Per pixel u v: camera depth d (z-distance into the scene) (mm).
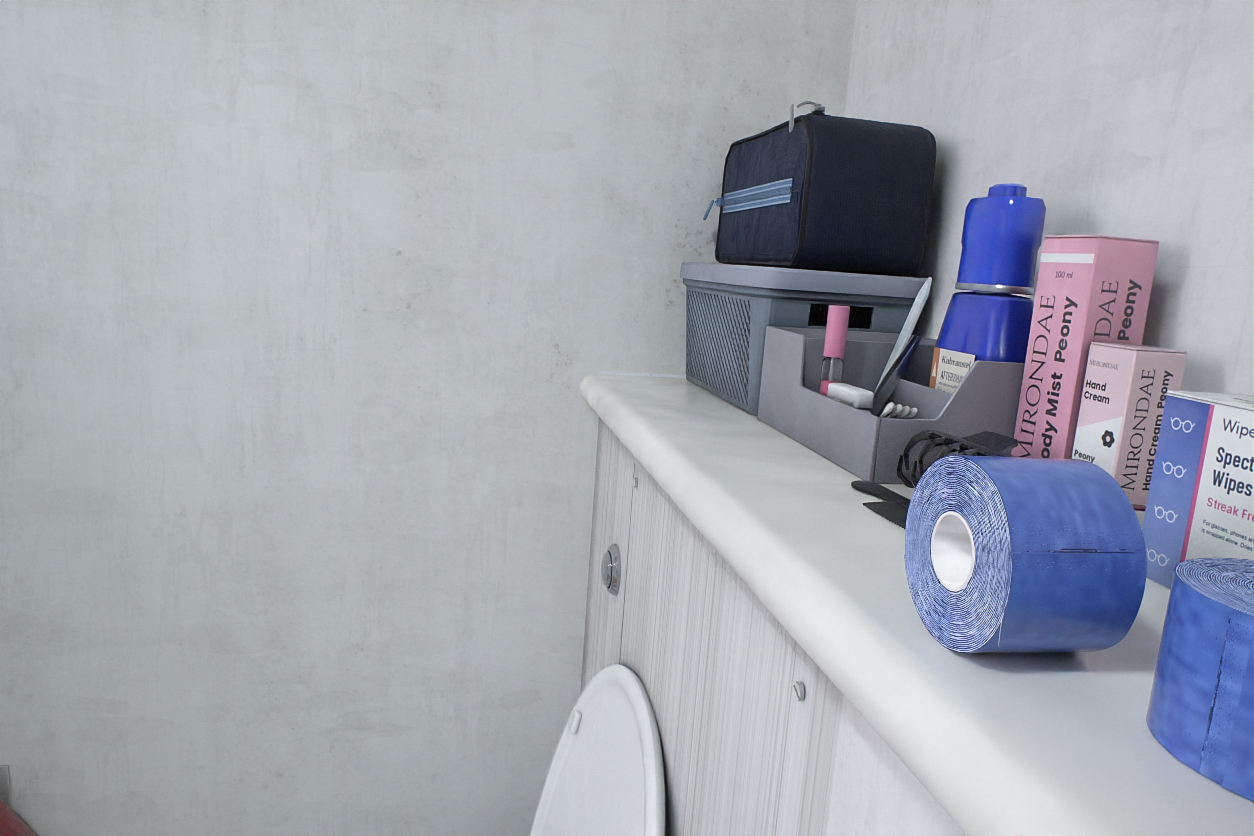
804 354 685
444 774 1065
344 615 1004
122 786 991
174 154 882
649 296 1004
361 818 1054
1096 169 610
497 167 945
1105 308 519
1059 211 646
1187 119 536
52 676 954
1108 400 501
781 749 452
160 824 1007
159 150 879
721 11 961
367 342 953
